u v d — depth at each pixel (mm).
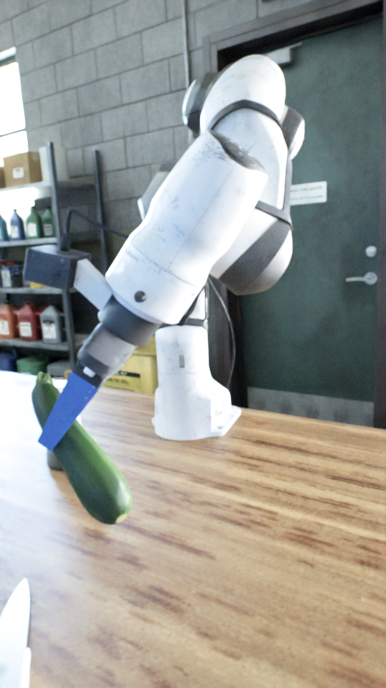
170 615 531
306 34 2598
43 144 3641
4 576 612
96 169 3346
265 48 2728
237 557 622
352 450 909
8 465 931
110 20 3103
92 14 3170
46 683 457
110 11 3089
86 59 3268
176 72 2923
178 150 3025
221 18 2706
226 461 894
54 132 3557
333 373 2928
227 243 454
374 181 2588
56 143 3568
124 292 451
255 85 647
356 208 2665
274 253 523
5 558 648
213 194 420
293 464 867
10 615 539
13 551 662
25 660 466
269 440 976
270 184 610
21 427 1129
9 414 1225
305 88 2683
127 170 3269
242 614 527
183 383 989
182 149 3008
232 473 847
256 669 459
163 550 645
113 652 487
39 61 3498
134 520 719
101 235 3443
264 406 3234
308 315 2940
